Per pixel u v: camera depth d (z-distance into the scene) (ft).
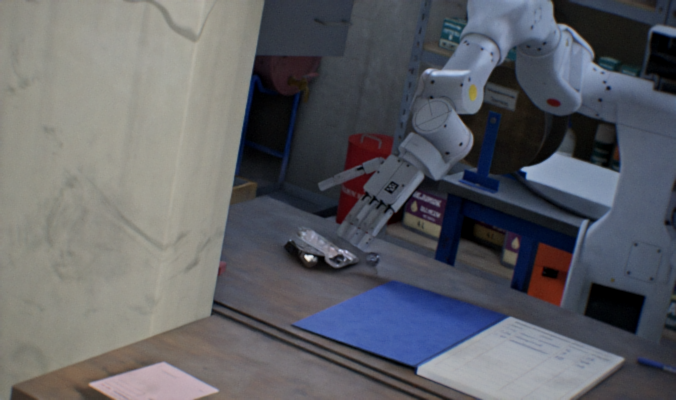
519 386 7.733
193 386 7.152
